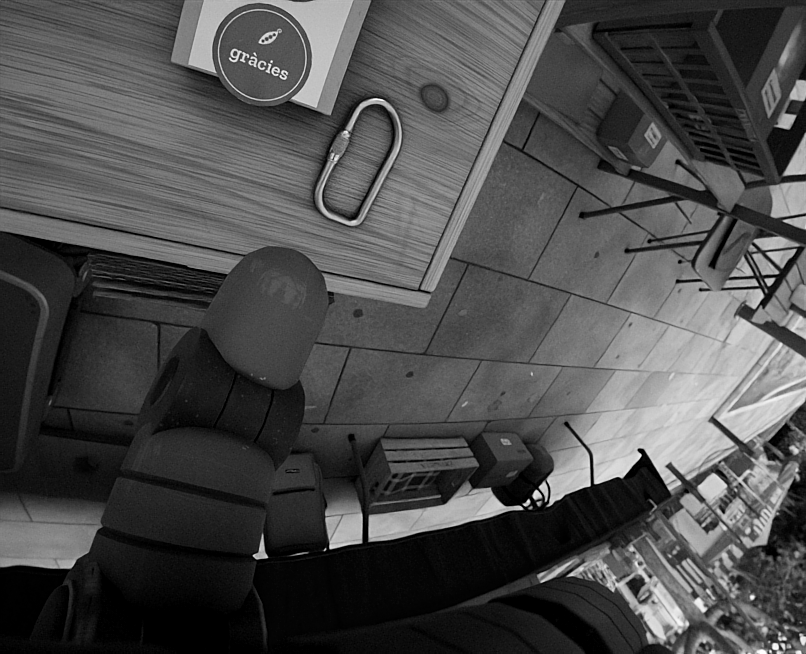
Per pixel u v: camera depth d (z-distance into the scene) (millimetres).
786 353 4175
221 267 151
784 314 1167
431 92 145
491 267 1192
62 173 105
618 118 830
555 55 726
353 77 130
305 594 734
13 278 439
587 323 1615
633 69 402
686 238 1591
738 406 4612
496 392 1624
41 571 505
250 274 80
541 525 1211
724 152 472
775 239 2151
